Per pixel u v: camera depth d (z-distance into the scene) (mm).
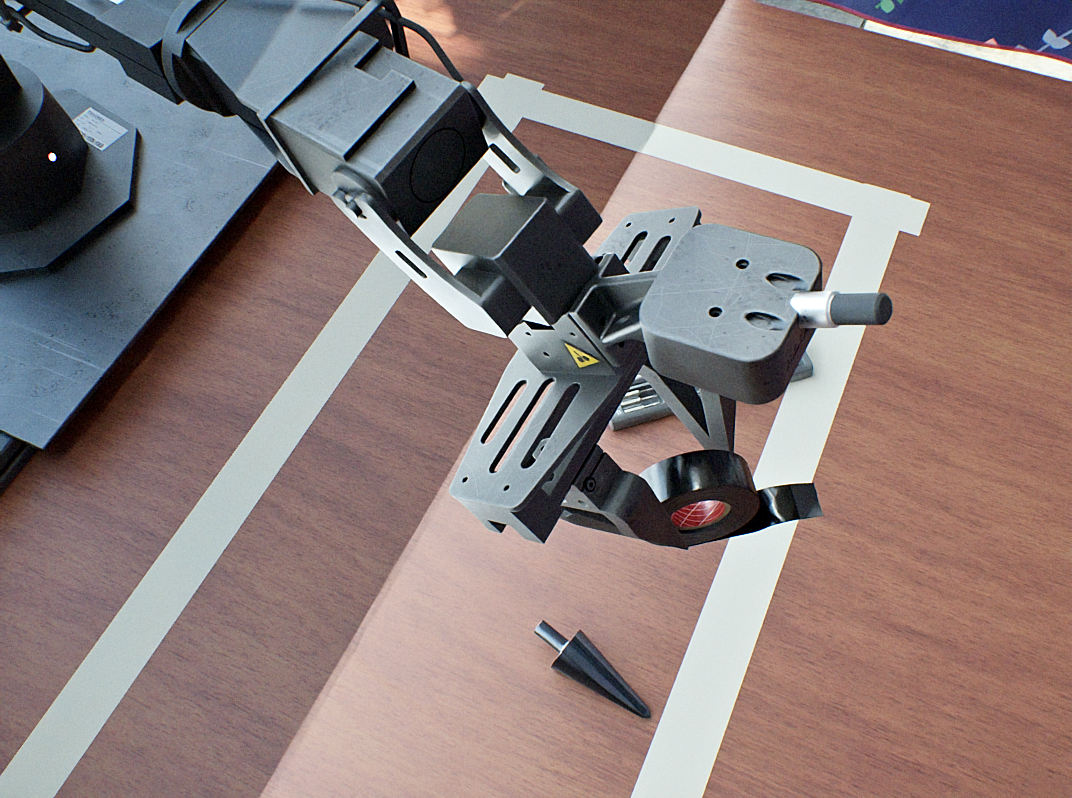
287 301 793
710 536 468
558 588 658
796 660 627
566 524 682
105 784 603
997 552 659
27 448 717
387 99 317
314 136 317
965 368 736
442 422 728
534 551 672
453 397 739
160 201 805
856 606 644
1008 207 815
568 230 334
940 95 887
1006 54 2171
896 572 655
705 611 646
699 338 295
